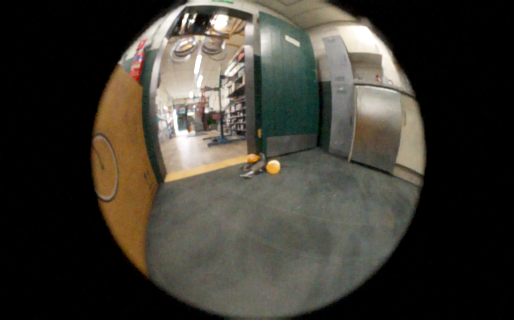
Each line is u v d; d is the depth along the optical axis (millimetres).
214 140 1876
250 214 417
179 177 689
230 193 559
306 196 508
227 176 746
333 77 903
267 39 659
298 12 496
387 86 300
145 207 282
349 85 778
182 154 1299
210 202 477
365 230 206
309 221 352
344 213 340
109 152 99
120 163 169
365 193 413
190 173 760
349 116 914
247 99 996
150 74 330
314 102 1185
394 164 415
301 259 203
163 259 128
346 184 548
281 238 296
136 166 302
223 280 138
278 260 213
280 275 161
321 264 164
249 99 967
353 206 360
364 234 192
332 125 1135
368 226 215
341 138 1069
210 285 109
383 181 446
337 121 1064
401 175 353
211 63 3023
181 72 2984
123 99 149
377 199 325
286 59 827
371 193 392
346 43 486
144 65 250
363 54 415
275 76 839
